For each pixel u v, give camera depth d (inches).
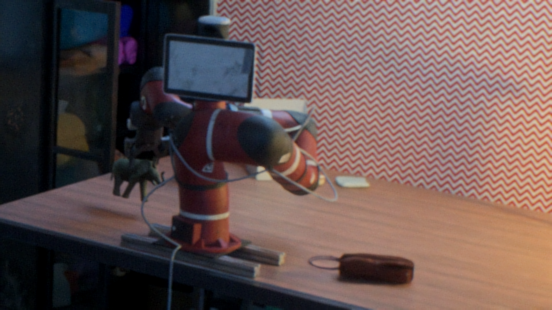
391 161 171.14
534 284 128.82
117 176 152.03
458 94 162.87
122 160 152.15
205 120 127.89
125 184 165.90
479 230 148.78
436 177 167.24
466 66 161.34
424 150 167.64
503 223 152.12
